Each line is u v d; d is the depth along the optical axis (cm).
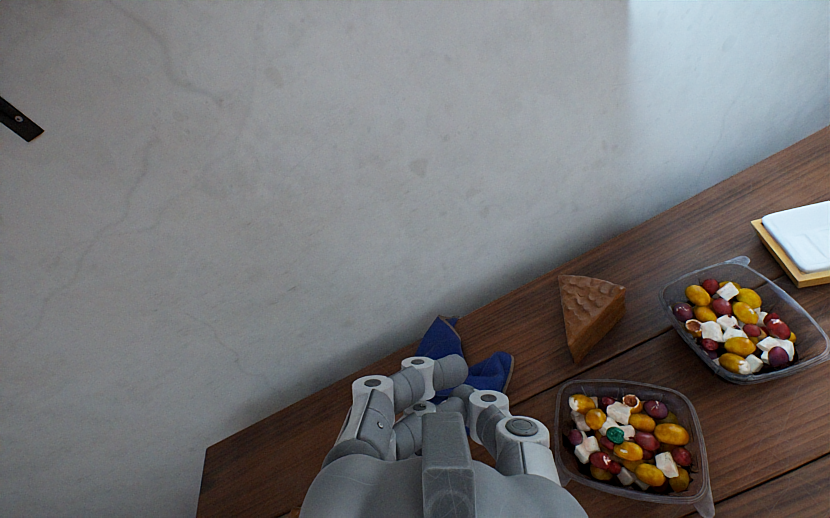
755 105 61.4
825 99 64.4
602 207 67.5
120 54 37.0
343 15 39.6
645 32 48.9
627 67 51.4
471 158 54.5
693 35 50.8
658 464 36.6
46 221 45.3
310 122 45.7
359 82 44.2
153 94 39.8
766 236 46.8
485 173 56.7
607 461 38.0
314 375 77.7
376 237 59.2
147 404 70.7
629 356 48.4
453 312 75.9
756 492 36.1
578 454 40.8
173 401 72.0
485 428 22.6
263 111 43.6
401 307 71.0
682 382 44.2
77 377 62.2
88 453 75.7
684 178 68.1
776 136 67.1
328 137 47.4
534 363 53.2
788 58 57.1
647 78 53.3
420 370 23.4
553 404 48.8
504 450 19.4
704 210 56.4
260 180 48.7
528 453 18.5
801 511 34.0
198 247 52.6
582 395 43.2
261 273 58.1
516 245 68.2
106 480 83.4
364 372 64.9
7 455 70.1
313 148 47.8
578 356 49.4
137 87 39.1
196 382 70.2
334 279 62.6
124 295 54.5
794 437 37.3
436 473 10.2
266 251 55.8
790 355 38.2
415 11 41.0
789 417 38.3
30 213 44.3
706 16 49.6
